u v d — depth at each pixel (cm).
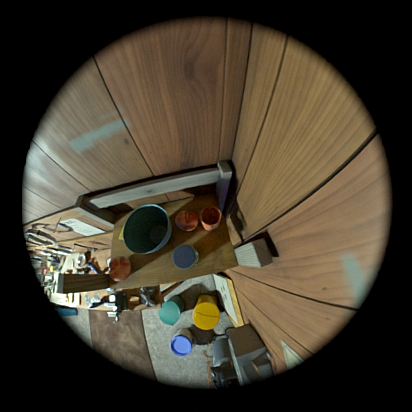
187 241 44.3
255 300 41.8
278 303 24.3
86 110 15.3
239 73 17.5
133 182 37.5
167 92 18.5
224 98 21.9
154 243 43.3
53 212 34.9
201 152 34.4
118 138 23.3
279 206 20.7
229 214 59.5
